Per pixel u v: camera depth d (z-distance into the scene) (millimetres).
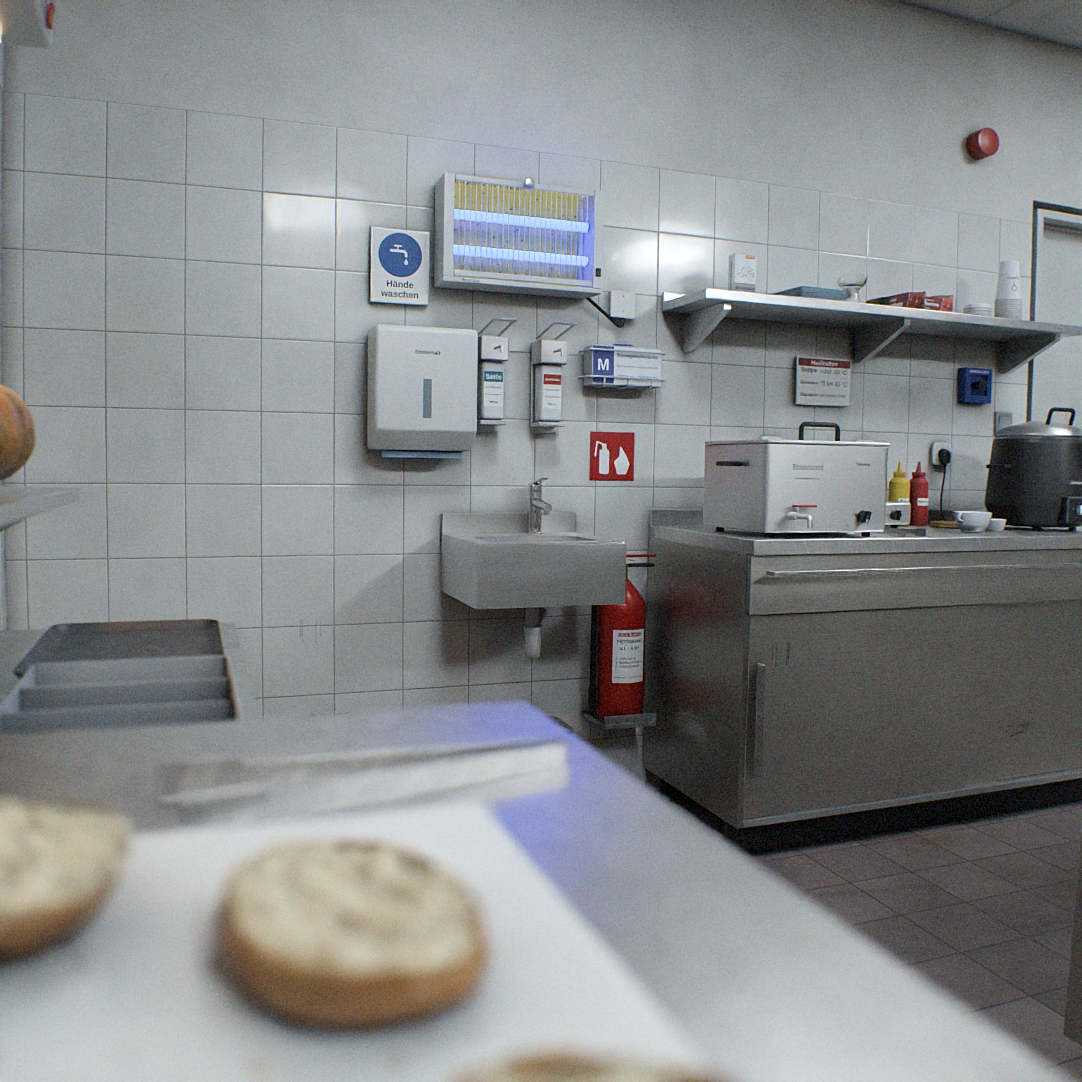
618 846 468
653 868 443
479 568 2514
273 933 290
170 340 2580
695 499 3157
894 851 2703
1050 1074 286
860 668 2708
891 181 3335
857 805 2737
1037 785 3044
